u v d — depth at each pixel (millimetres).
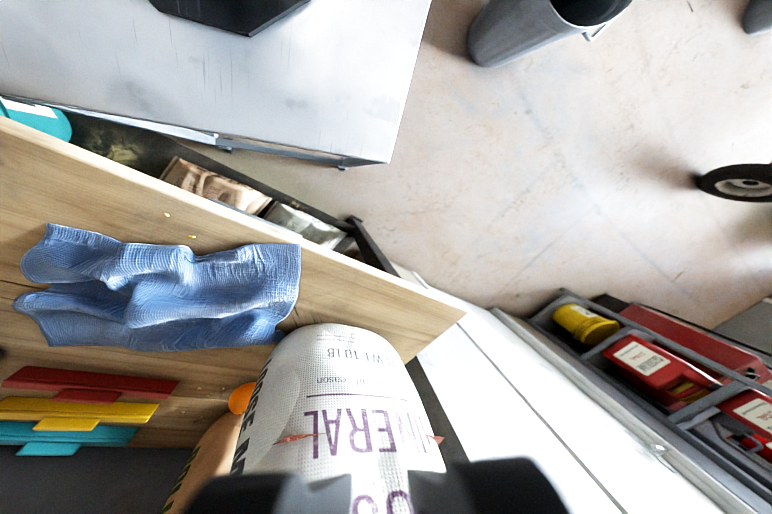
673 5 1021
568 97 1125
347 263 323
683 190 1595
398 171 1133
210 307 276
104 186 221
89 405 339
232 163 975
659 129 1317
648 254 1871
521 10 669
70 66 247
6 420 332
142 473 406
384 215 1233
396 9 278
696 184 1593
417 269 1460
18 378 283
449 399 462
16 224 222
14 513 318
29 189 211
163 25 246
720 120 1372
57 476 361
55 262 221
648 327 1646
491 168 1225
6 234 224
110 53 249
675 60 1142
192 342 306
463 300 1690
